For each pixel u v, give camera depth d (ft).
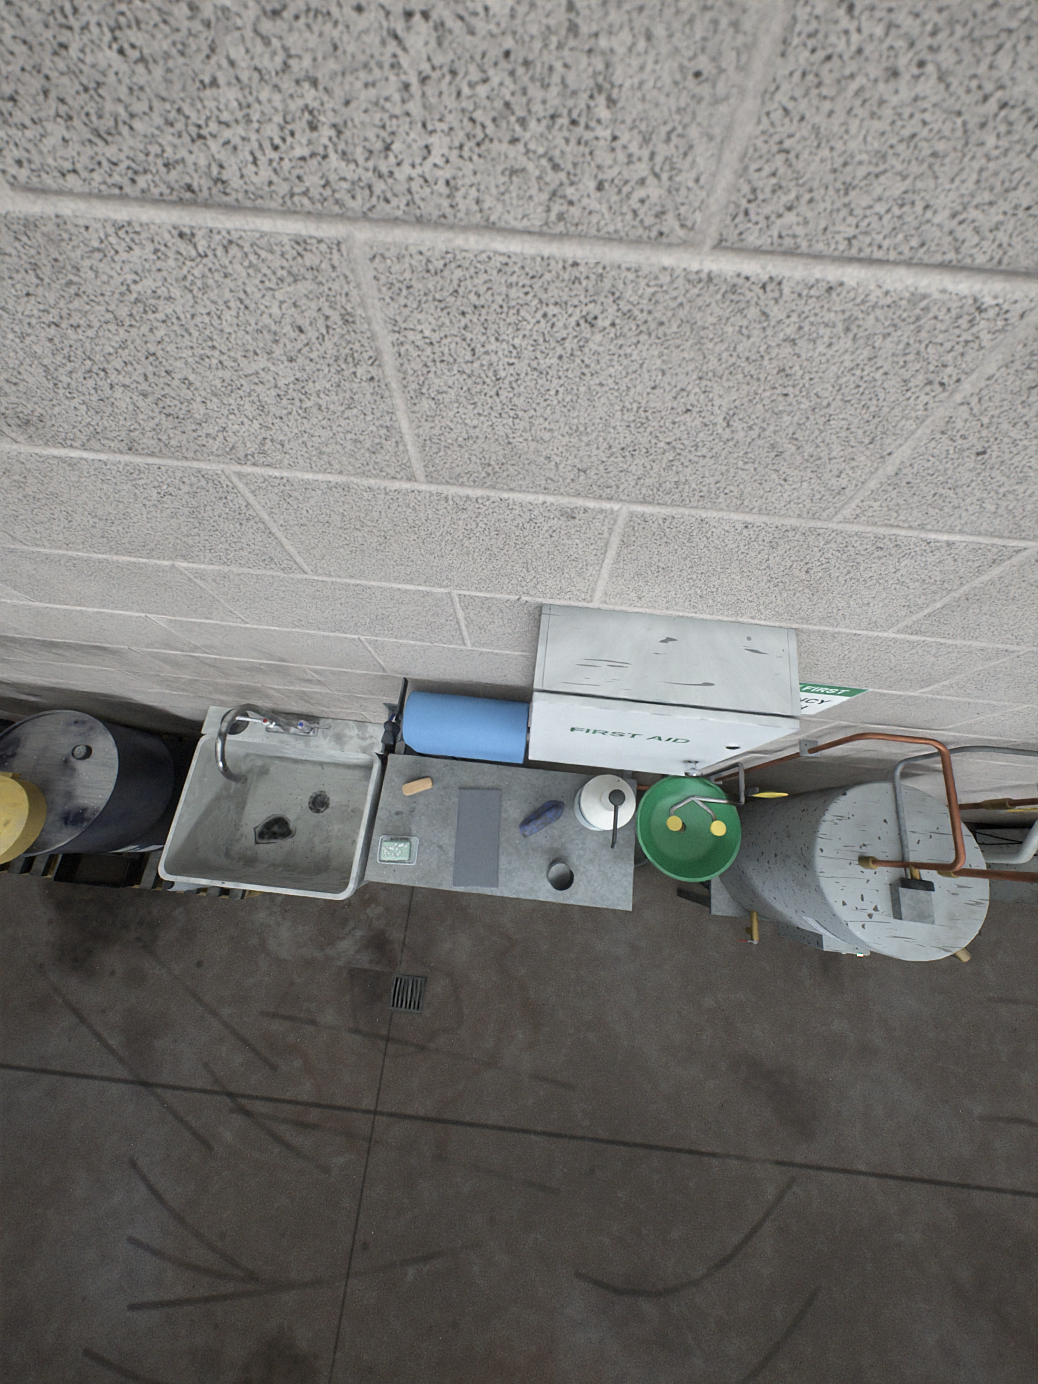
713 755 2.672
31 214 0.912
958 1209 6.154
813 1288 5.909
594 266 0.895
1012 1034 6.744
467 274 0.930
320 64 0.691
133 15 0.666
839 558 1.640
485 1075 6.533
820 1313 5.840
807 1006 6.820
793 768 5.089
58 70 0.724
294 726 5.000
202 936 7.007
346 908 7.139
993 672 2.358
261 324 1.069
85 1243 5.964
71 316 1.099
